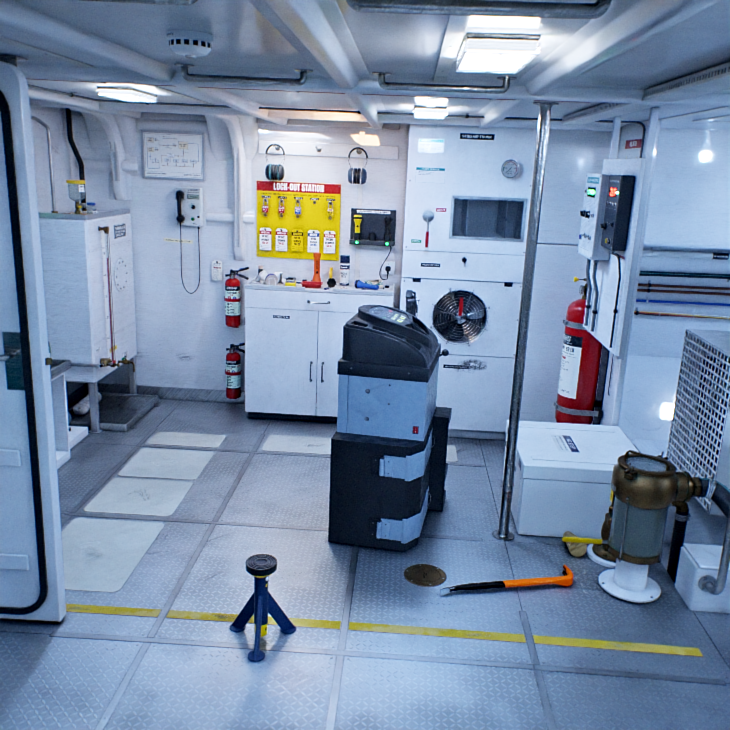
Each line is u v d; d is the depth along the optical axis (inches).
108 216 183.44
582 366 166.81
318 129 190.80
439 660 104.63
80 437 178.41
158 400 208.39
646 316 198.62
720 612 119.73
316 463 171.03
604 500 138.97
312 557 130.35
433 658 104.99
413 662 104.09
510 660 105.47
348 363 130.54
